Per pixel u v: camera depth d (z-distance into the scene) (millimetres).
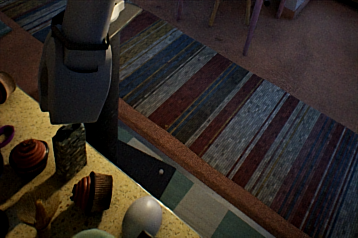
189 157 1749
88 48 527
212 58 2314
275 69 2338
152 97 1990
